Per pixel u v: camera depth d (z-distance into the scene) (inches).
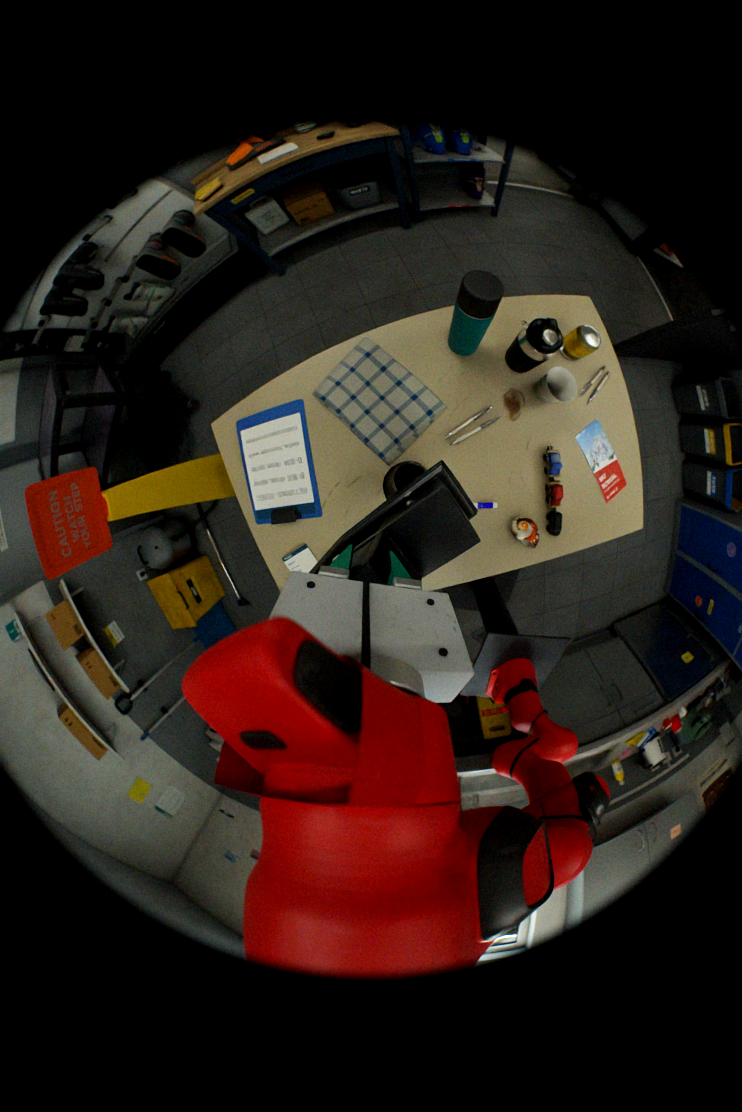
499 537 23.05
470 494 22.21
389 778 2.04
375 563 9.76
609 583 47.87
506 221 18.38
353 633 5.69
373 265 32.75
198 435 56.21
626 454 16.32
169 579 54.92
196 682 2.55
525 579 53.13
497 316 15.01
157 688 51.96
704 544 24.25
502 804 36.39
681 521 32.69
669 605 42.42
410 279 33.27
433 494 11.48
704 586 24.36
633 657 37.72
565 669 47.93
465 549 12.19
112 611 45.69
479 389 18.43
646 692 27.79
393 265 32.13
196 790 45.18
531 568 51.85
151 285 20.71
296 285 36.94
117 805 18.15
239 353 45.83
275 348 44.42
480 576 24.97
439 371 18.57
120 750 30.72
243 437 24.28
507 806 3.23
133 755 33.60
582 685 41.16
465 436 20.02
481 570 24.70
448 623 6.50
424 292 34.23
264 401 22.52
